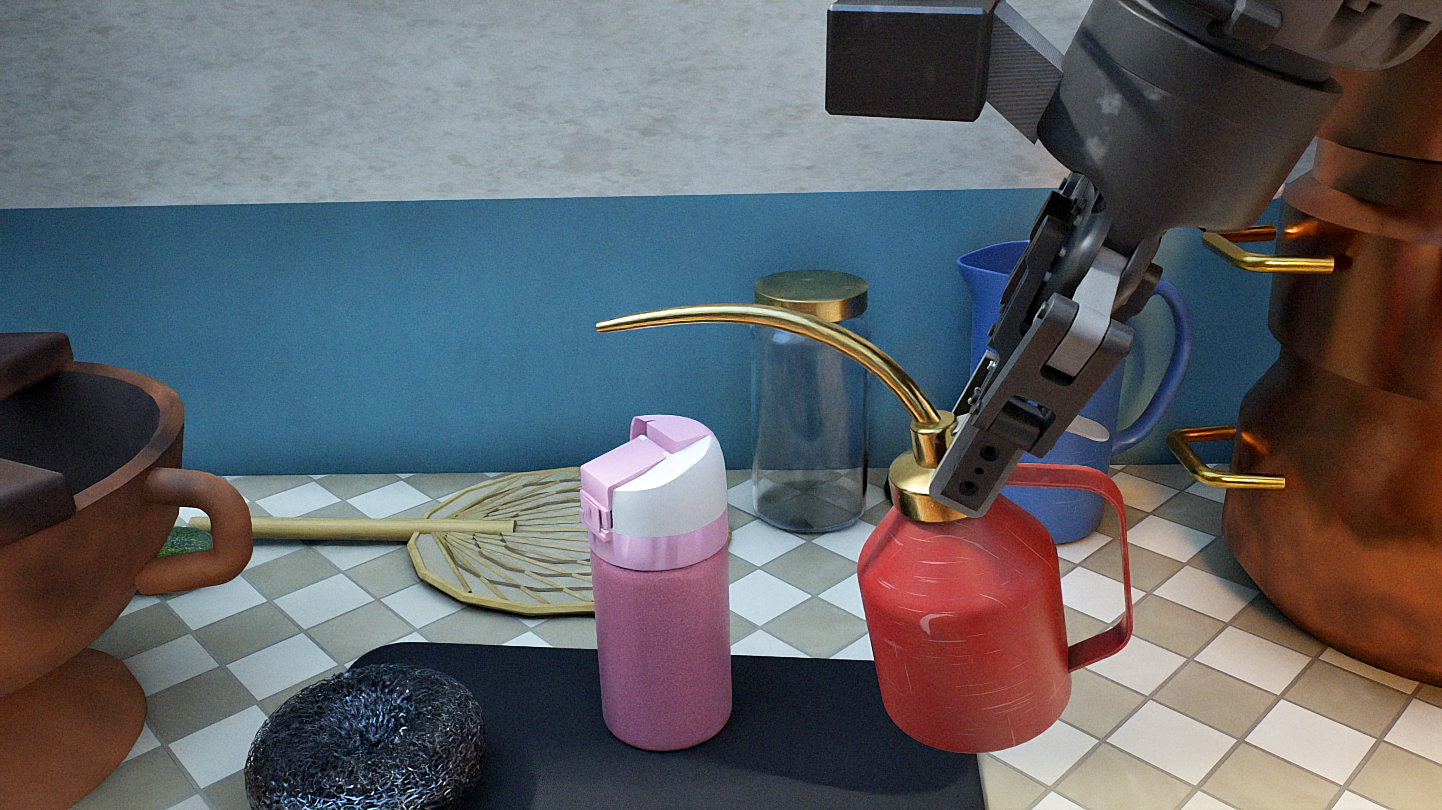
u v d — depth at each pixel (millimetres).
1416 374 553
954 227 810
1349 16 278
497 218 816
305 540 796
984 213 806
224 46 774
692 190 805
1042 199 801
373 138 796
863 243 817
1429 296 538
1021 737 429
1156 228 319
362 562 765
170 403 576
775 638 669
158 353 863
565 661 647
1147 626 671
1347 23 279
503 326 848
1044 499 745
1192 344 743
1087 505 754
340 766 506
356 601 719
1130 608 419
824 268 825
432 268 832
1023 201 802
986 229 810
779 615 692
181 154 804
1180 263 817
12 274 841
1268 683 617
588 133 791
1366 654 619
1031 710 425
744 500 837
